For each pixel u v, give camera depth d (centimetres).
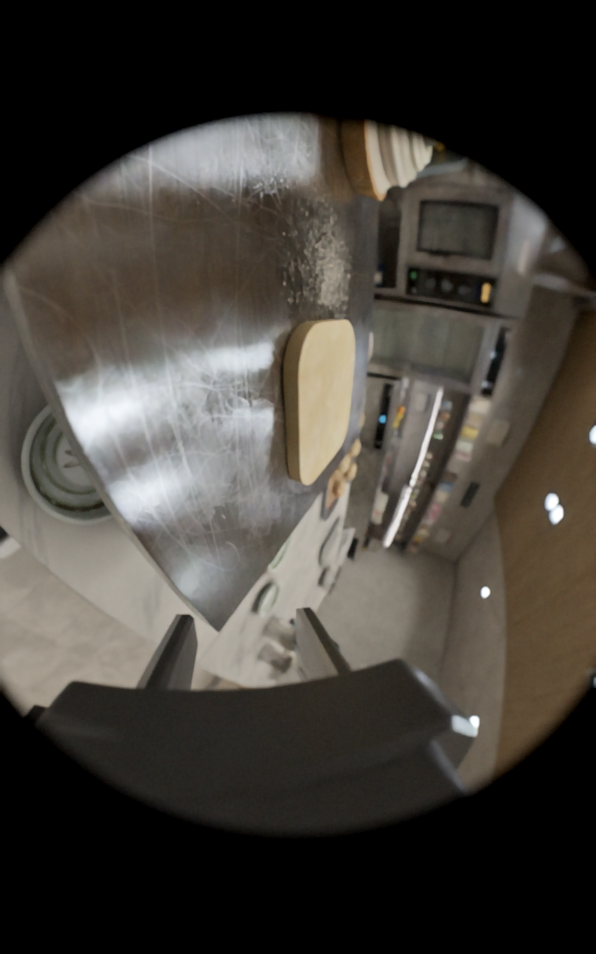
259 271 8.9
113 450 6.4
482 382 151.5
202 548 11.8
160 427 7.7
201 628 34.2
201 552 11.8
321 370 15.4
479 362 144.9
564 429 136.0
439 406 218.2
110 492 6.6
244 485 13.7
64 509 12.2
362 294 21.4
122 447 6.6
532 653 98.9
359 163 9.7
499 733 84.4
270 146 5.7
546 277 103.8
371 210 16.7
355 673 5.0
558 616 92.2
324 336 14.2
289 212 8.7
